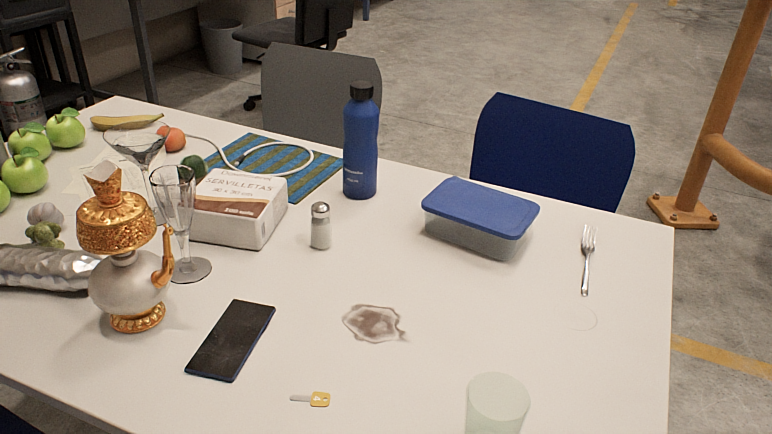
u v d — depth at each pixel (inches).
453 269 39.72
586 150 58.08
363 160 44.81
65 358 31.84
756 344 76.67
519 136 61.37
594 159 57.88
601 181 58.08
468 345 33.81
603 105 144.80
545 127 59.70
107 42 141.46
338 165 51.17
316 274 38.69
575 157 58.89
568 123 58.39
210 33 145.85
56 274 35.11
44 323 33.98
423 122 131.96
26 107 103.38
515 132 61.47
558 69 166.52
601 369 32.69
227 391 30.38
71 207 44.23
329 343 33.50
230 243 40.46
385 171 50.95
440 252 41.29
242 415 29.18
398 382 31.32
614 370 32.67
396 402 30.21
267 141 54.56
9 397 65.04
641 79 161.99
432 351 33.30
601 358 33.39
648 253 42.21
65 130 50.49
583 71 165.87
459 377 31.78
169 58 160.72
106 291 31.45
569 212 46.47
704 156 95.38
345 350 33.10
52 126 50.43
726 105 90.68
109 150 52.07
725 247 95.04
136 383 30.60
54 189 46.28
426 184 49.32
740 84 89.10
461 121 133.27
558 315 36.28
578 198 59.89
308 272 38.83
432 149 120.70
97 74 141.26
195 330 33.96
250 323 34.11
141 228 30.56
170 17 157.17
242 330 33.61
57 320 34.22
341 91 71.72
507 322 35.56
